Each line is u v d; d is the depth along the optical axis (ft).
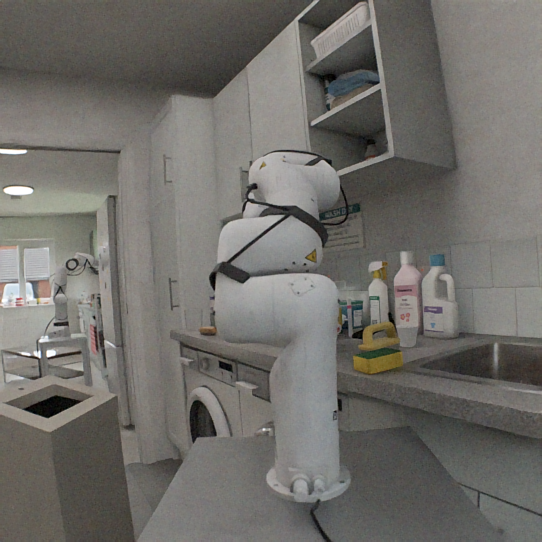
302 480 1.676
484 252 3.899
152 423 7.982
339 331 4.848
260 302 1.746
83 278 22.447
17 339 20.250
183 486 1.886
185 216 6.742
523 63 3.358
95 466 4.075
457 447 2.225
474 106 3.864
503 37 3.488
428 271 4.508
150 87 8.188
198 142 6.896
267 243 1.927
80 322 21.656
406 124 3.723
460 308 4.186
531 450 1.833
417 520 1.448
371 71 4.120
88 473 3.932
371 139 4.871
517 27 3.354
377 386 2.628
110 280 9.858
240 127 6.144
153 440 7.970
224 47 7.033
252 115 5.804
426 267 4.529
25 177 13.852
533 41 3.247
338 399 3.212
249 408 4.607
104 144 7.649
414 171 4.179
